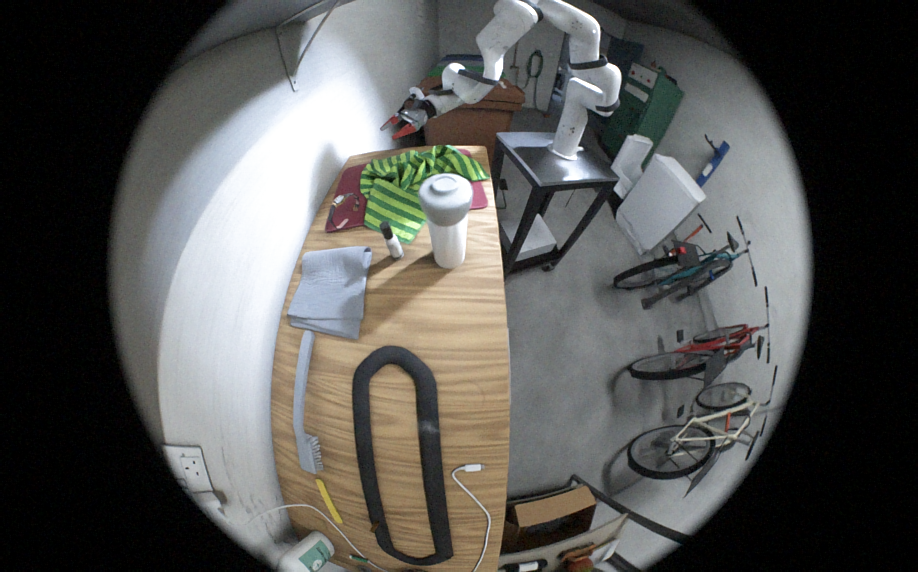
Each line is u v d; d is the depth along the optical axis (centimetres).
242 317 21.7
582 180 58.5
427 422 24.4
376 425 24.4
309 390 25.8
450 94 45.7
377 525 12.6
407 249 39.2
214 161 12.3
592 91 37.7
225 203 17.1
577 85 39.6
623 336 113.7
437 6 126.6
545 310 124.9
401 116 49.0
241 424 13.8
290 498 12.0
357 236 40.8
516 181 182.5
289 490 13.2
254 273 25.6
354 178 49.9
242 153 17.9
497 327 32.5
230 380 15.5
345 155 55.4
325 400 25.4
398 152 56.1
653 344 108.0
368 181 47.2
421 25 97.1
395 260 38.1
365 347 30.4
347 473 19.1
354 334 31.0
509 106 78.1
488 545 11.8
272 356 27.9
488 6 125.6
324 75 31.4
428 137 97.7
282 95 21.6
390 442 23.2
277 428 20.6
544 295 129.8
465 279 36.4
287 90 22.2
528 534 40.5
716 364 34.2
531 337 117.1
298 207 37.8
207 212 13.5
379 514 14.8
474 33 174.4
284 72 18.4
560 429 88.6
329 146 45.5
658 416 78.7
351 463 20.3
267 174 25.9
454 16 145.5
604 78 28.7
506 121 87.7
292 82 22.0
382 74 65.5
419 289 35.5
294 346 29.3
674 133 122.5
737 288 65.7
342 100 44.5
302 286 34.4
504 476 20.5
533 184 60.1
